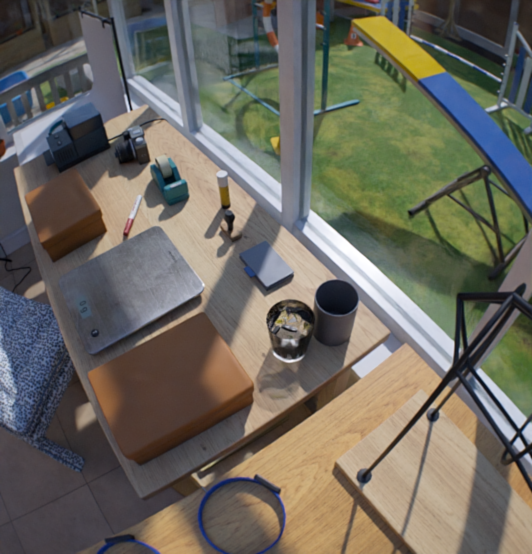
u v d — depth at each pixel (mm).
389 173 2500
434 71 1965
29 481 1373
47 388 1158
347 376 948
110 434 672
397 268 2017
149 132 1285
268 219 992
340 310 809
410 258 2055
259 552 509
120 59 1309
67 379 1256
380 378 704
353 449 609
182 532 546
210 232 973
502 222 2210
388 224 2213
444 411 652
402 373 707
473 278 1955
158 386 649
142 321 798
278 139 2681
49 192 995
